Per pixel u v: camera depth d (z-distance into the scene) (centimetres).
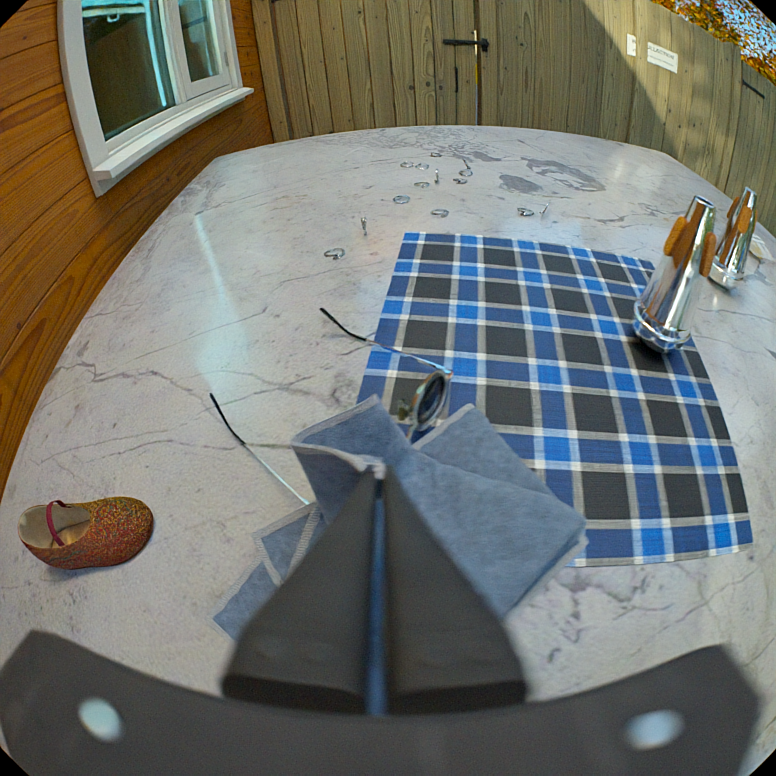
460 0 116.1
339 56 141.4
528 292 34.5
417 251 40.0
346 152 68.6
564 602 17.7
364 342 31.7
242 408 28.1
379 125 173.9
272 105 158.6
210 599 19.0
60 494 23.3
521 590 16.8
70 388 31.3
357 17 124.3
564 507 18.6
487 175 55.8
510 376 28.1
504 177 55.2
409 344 30.9
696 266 21.5
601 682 14.2
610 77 142.5
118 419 28.2
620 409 25.4
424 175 56.3
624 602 17.0
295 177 60.7
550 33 127.5
